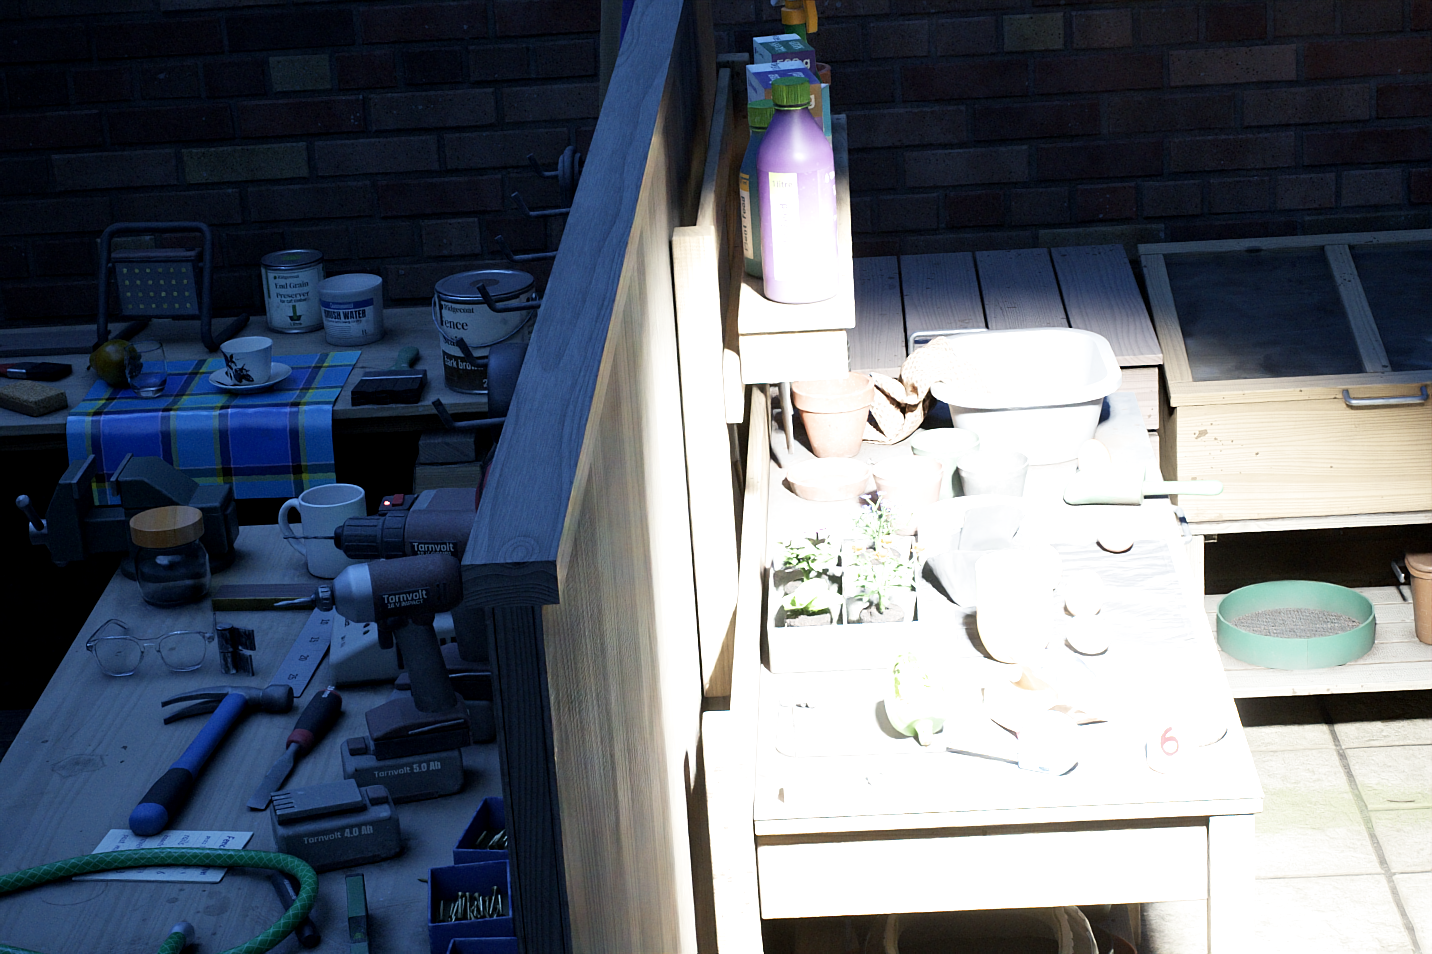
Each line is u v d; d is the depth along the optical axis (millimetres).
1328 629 5100
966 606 3475
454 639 3278
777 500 3865
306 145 5129
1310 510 4749
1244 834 2989
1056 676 3173
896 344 4650
